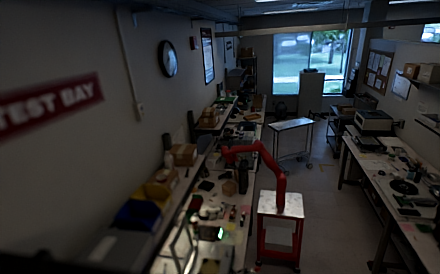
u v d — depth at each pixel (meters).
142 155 1.661
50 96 0.959
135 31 1.542
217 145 3.277
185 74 2.441
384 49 3.702
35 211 0.913
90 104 1.170
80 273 0.675
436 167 2.475
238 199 2.215
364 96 4.249
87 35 1.147
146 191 1.449
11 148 0.824
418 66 2.501
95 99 1.202
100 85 1.235
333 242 2.751
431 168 2.481
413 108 2.904
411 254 2.326
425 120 2.370
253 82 5.882
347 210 3.215
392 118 3.223
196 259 1.528
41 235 0.939
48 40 0.949
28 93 0.872
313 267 2.479
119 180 1.415
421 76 2.425
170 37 2.066
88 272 0.676
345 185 3.723
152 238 1.128
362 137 3.108
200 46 2.920
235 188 2.291
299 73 6.163
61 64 1.010
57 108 0.991
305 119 4.044
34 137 0.902
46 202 0.957
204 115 2.546
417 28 5.468
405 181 2.258
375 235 2.804
